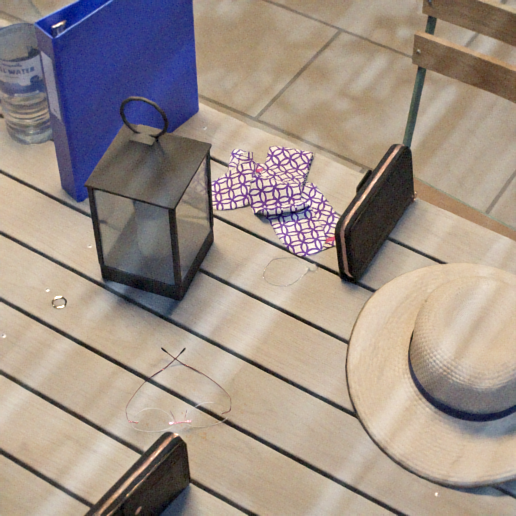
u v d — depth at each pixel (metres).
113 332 1.779
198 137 2.029
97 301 1.816
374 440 1.655
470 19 2.112
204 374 1.726
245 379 1.725
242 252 1.872
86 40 1.752
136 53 1.857
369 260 1.841
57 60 1.730
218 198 1.939
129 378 1.728
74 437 1.668
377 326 1.754
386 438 1.649
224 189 1.947
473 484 1.599
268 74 3.246
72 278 1.844
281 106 3.165
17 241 1.900
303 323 1.786
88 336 1.775
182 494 1.611
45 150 2.016
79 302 1.815
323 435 1.665
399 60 3.275
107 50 1.800
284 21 3.383
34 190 1.960
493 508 1.590
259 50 3.307
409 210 1.921
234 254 1.869
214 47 3.317
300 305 1.806
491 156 3.045
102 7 1.742
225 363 1.743
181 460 1.559
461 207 2.318
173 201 1.667
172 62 1.940
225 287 1.829
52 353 1.757
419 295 1.789
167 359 1.748
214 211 1.925
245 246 1.879
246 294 1.833
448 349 1.613
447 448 1.635
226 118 2.057
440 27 3.360
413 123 2.322
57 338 1.774
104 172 1.687
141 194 1.674
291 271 1.847
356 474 1.626
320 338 1.768
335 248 1.874
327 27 3.365
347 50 3.302
